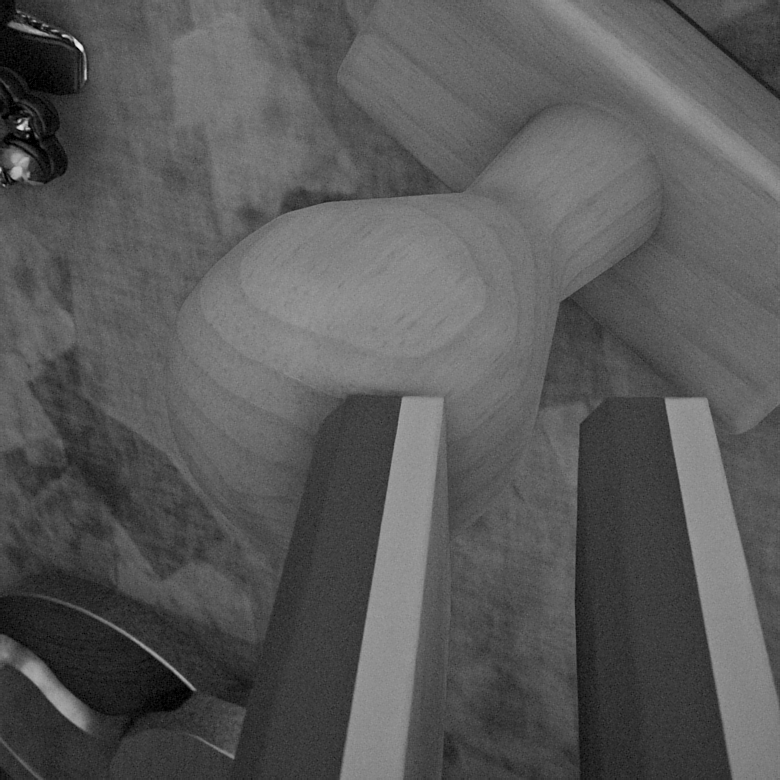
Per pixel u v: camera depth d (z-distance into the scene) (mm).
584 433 110
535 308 134
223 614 275
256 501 124
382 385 119
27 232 252
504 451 127
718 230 158
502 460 127
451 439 121
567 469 211
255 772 76
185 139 221
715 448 104
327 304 120
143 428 261
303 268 122
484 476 126
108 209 238
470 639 240
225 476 124
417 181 200
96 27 219
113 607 287
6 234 256
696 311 165
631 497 99
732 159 154
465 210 137
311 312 120
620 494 99
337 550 94
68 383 267
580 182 151
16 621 300
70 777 301
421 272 123
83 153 235
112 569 289
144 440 263
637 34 157
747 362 164
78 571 296
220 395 124
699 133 154
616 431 107
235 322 123
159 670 280
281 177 214
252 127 212
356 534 96
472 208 139
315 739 78
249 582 266
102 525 283
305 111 205
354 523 97
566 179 151
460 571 234
